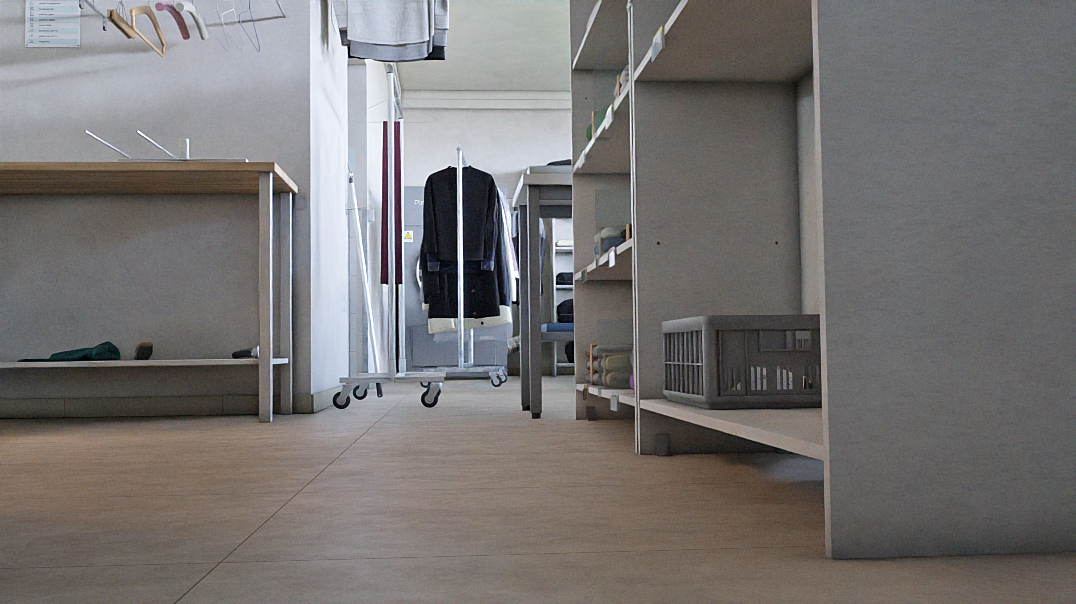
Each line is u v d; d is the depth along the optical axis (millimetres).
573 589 1031
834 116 1186
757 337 1929
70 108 4182
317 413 4195
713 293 2389
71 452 2596
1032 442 1186
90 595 1031
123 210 4179
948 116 1197
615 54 3467
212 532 1391
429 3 4599
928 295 1185
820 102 1186
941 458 1177
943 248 1189
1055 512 1184
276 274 4215
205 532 1392
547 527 1398
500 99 10600
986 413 1184
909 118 1193
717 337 1923
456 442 2748
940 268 1188
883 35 1196
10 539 1356
